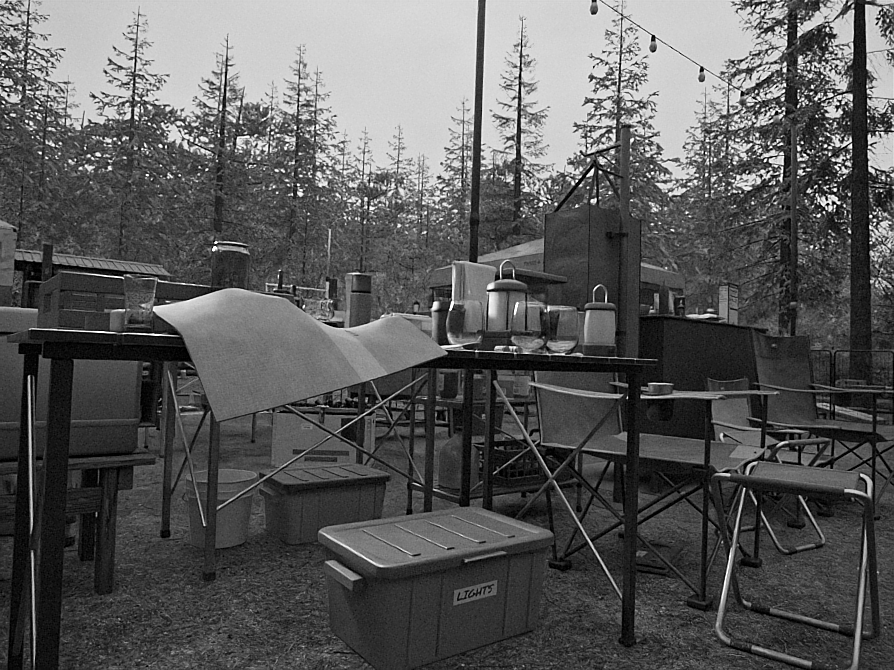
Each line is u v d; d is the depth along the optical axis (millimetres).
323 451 3810
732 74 17716
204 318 877
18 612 1154
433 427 2371
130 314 814
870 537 1389
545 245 3239
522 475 2760
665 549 2172
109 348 791
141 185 32446
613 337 1521
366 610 1367
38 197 28975
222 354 830
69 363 760
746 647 1474
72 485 2615
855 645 1369
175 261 28750
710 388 3061
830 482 1580
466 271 1573
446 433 5902
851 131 11863
